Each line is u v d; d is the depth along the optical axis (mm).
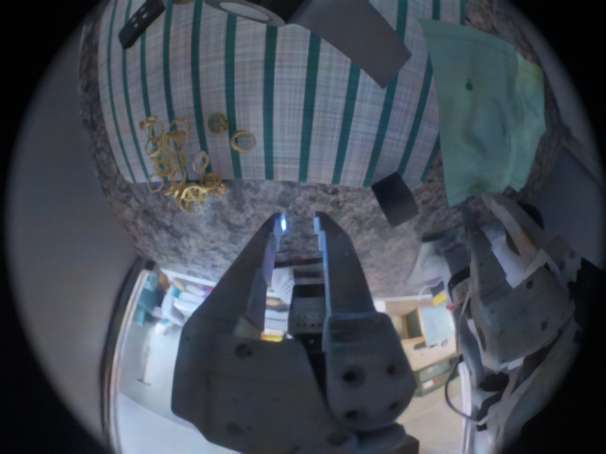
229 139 145
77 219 114
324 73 106
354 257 68
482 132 110
